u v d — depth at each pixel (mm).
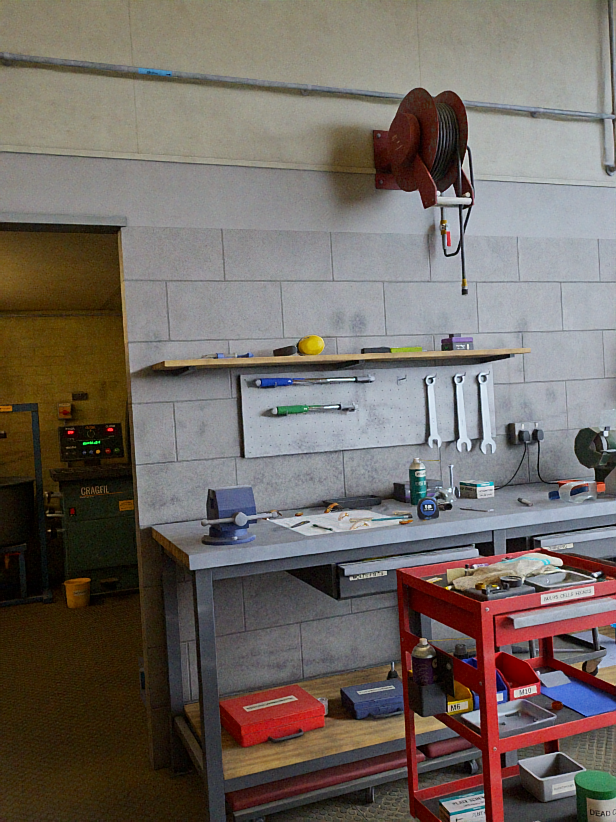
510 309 3437
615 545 2835
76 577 5503
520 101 3461
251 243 3003
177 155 2903
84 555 5505
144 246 2854
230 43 2978
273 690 2767
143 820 2524
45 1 2735
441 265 3310
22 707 3559
